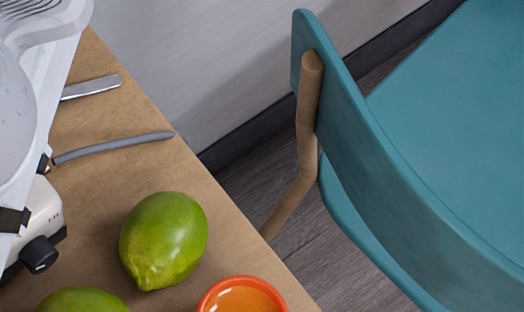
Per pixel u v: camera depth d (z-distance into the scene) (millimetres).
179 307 832
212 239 855
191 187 870
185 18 1261
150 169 872
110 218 853
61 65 616
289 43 1530
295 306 842
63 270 833
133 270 801
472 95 1326
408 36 1834
